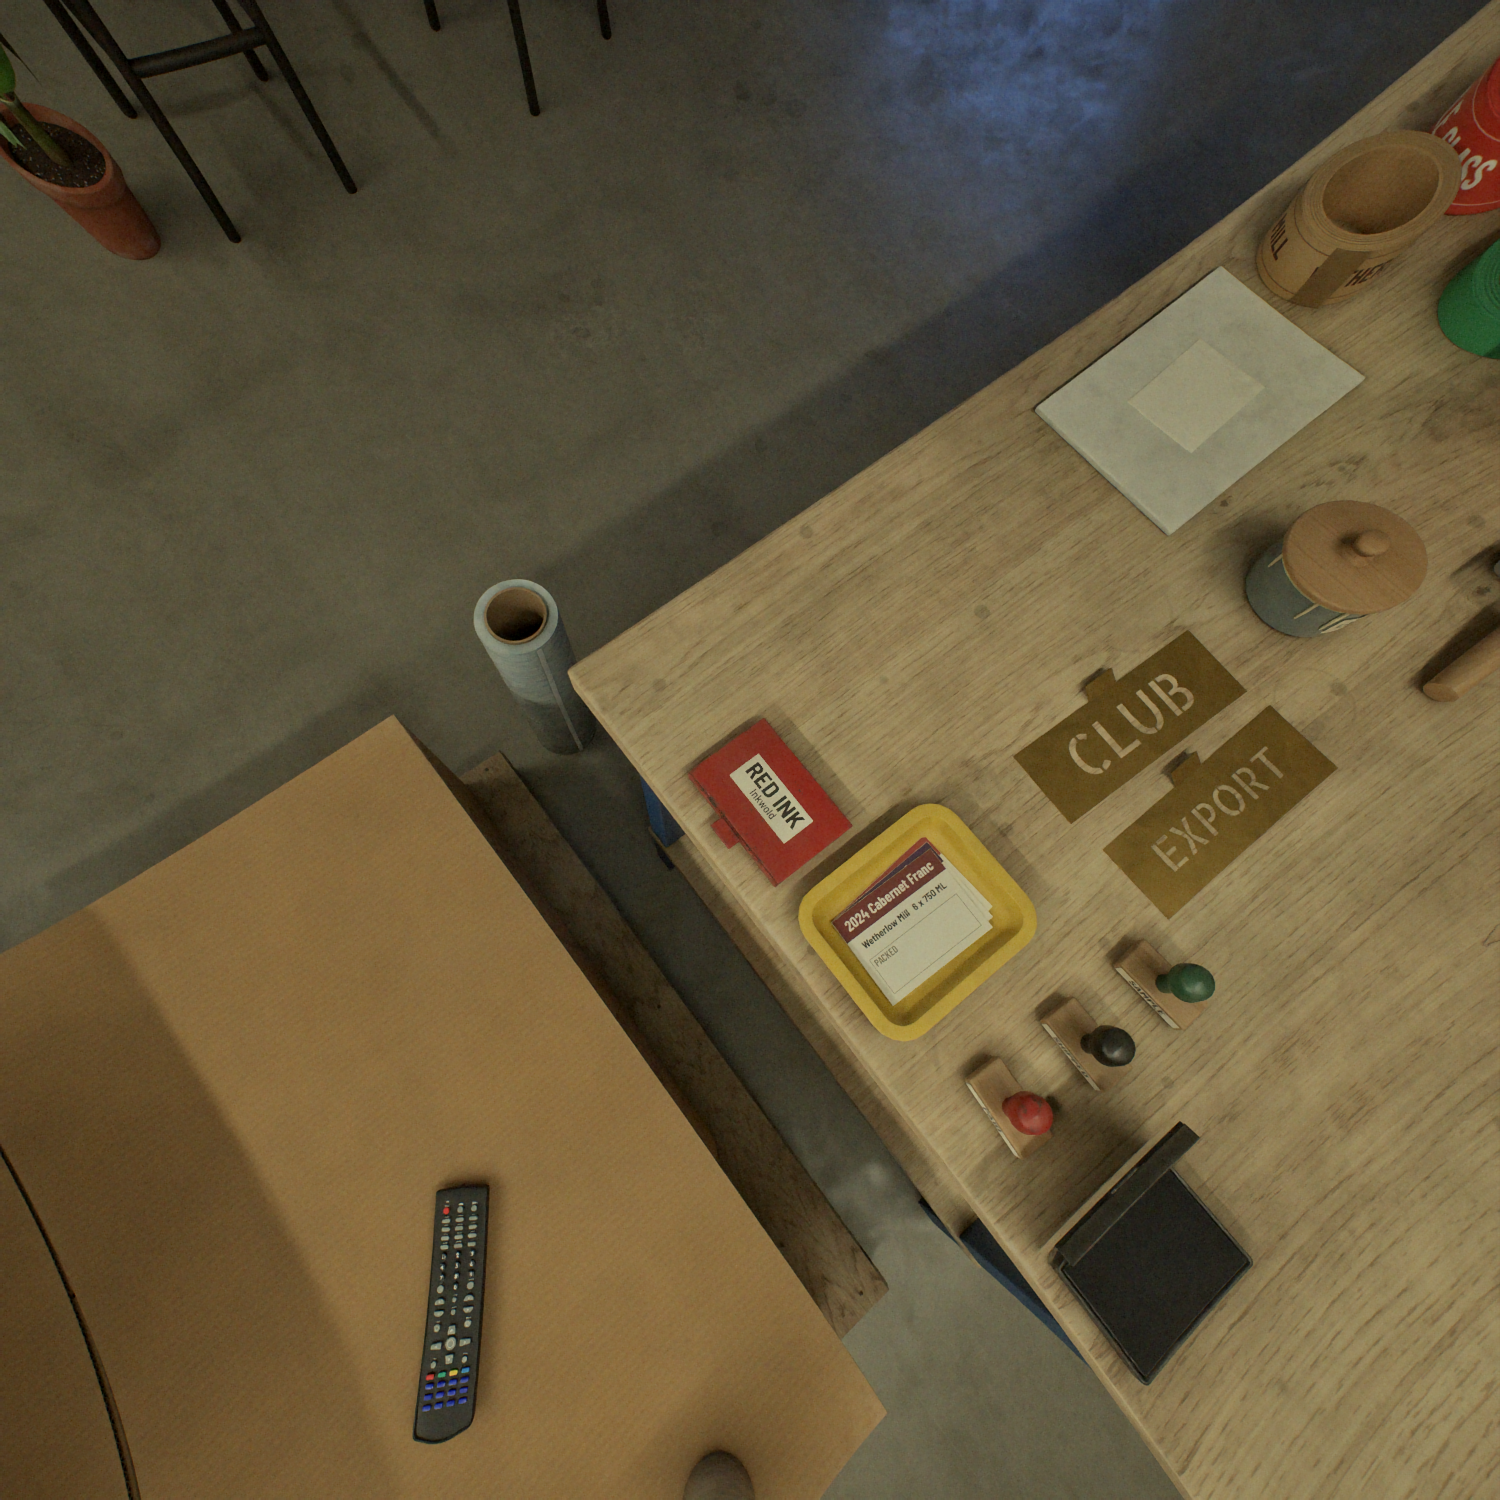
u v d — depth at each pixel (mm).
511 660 1149
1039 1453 1319
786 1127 1415
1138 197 2026
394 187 1921
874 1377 1326
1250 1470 584
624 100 2029
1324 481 800
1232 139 2070
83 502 1666
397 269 1864
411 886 1050
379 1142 968
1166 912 677
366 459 1730
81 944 1013
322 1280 931
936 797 694
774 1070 1439
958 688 723
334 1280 931
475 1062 996
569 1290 938
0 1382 912
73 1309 924
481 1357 918
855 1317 1237
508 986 1021
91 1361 914
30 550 1632
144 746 1539
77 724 1545
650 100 2034
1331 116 2083
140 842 1492
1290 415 809
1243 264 865
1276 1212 622
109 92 1872
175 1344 917
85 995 998
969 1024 645
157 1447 900
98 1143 959
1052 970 660
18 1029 988
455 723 1582
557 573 1682
